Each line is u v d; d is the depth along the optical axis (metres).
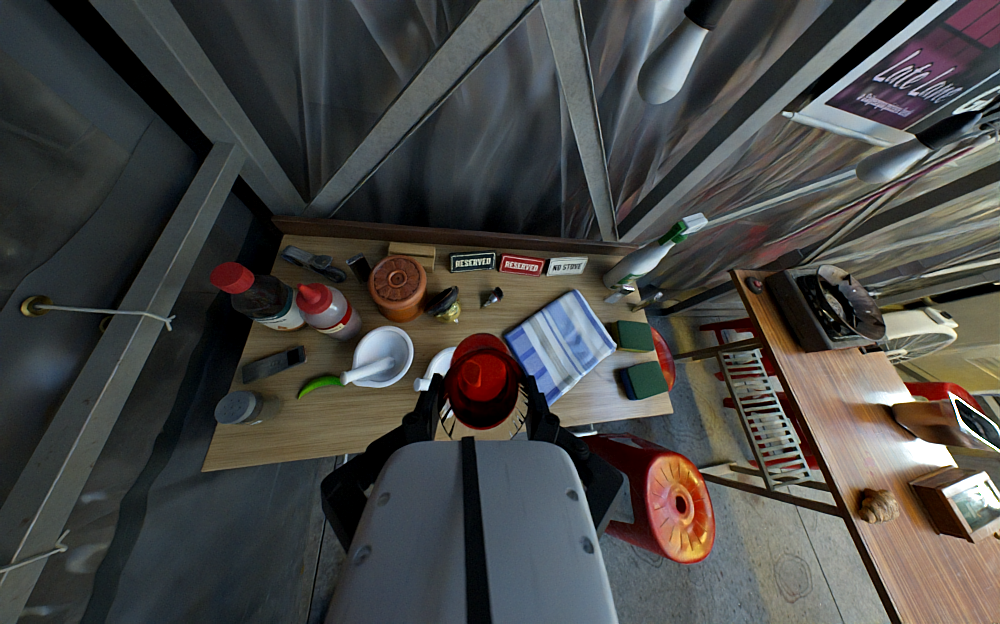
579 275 0.700
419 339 0.531
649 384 0.582
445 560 0.087
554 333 0.598
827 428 0.837
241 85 1.726
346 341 0.497
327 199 0.552
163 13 0.319
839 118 0.566
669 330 1.754
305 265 0.508
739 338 1.879
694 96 0.819
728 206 1.348
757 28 0.673
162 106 1.523
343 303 0.436
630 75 0.749
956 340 1.851
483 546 0.087
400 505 0.104
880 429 0.891
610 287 0.690
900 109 0.556
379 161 0.479
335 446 0.429
